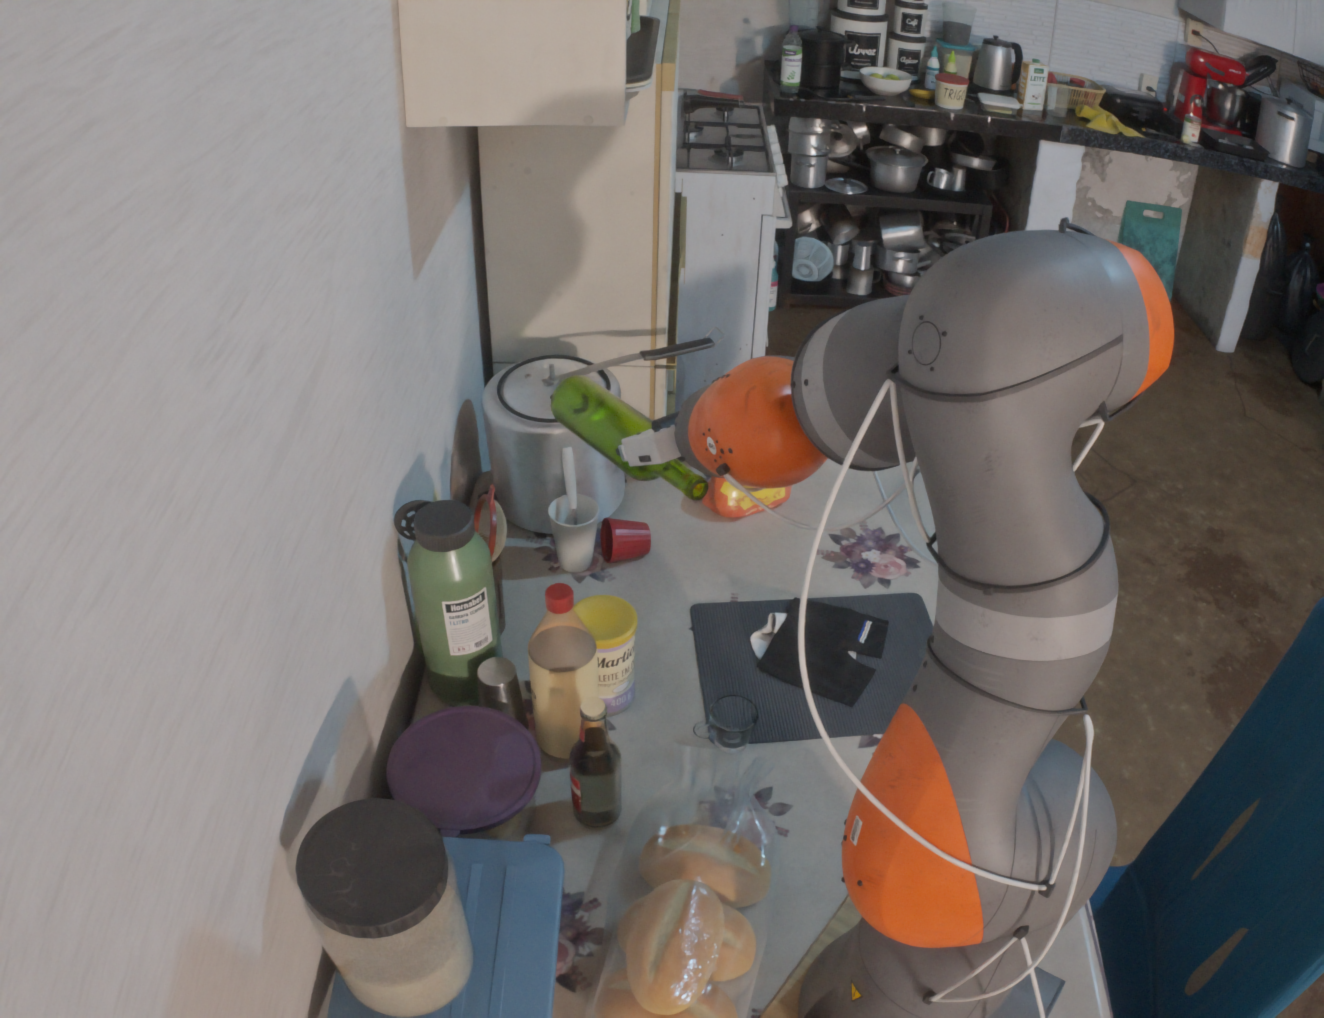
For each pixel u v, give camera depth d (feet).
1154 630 8.638
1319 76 11.905
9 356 1.508
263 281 2.681
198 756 2.336
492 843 3.561
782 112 11.382
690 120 10.767
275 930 2.786
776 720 4.498
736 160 9.620
